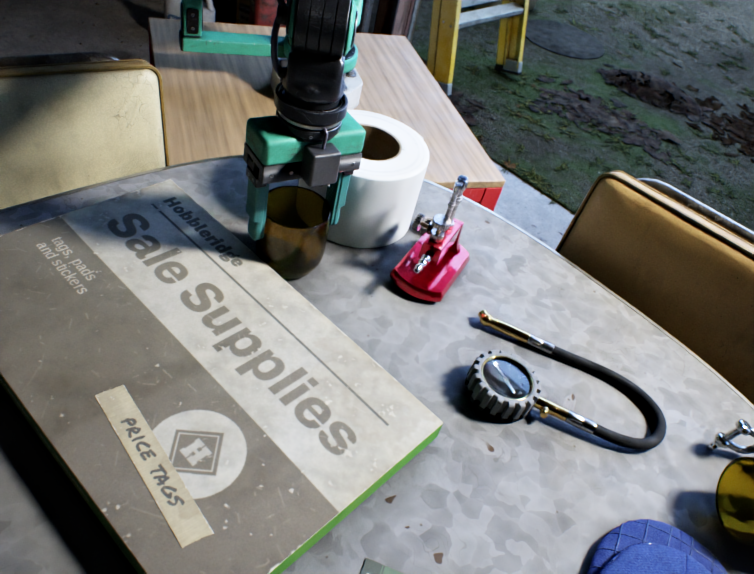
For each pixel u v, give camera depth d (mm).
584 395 707
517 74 3087
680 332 855
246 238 785
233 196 839
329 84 591
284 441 560
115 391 564
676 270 837
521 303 796
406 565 534
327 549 531
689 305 838
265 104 1224
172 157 1047
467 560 547
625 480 637
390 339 710
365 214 776
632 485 634
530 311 789
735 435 663
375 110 1291
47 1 2783
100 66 818
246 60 1334
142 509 495
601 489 624
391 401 612
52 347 585
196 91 1208
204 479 522
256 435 559
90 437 530
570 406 691
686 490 642
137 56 2589
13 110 772
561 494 611
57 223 699
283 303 677
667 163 2794
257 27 1456
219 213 809
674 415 711
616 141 2854
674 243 830
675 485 644
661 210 835
